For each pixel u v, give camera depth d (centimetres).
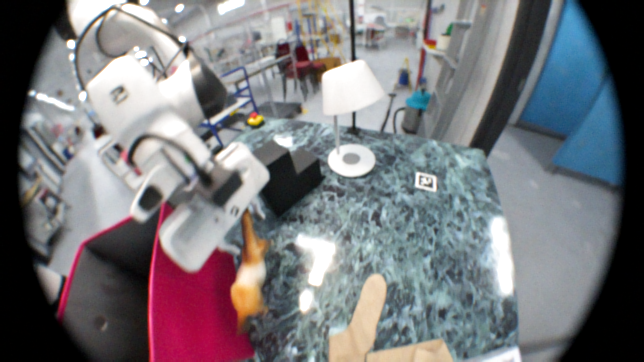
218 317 24.6
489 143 74.3
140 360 17.9
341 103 43.2
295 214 53.8
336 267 40.8
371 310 32.3
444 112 93.0
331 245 45.2
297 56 314.1
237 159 26.1
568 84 110.0
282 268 42.0
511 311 24.1
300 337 30.1
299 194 56.0
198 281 25.7
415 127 186.3
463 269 34.6
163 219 23.9
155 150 15.4
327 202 55.8
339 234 47.3
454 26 85.3
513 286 27.7
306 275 40.2
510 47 45.3
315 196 58.1
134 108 13.3
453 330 25.9
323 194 58.3
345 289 36.8
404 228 45.8
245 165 27.2
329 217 51.7
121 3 13.9
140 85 13.7
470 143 82.8
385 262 40.0
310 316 33.2
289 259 43.6
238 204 25.6
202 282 26.5
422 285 34.4
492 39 60.2
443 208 48.0
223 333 23.0
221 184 15.8
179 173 17.2
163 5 1041.7
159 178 15.8
